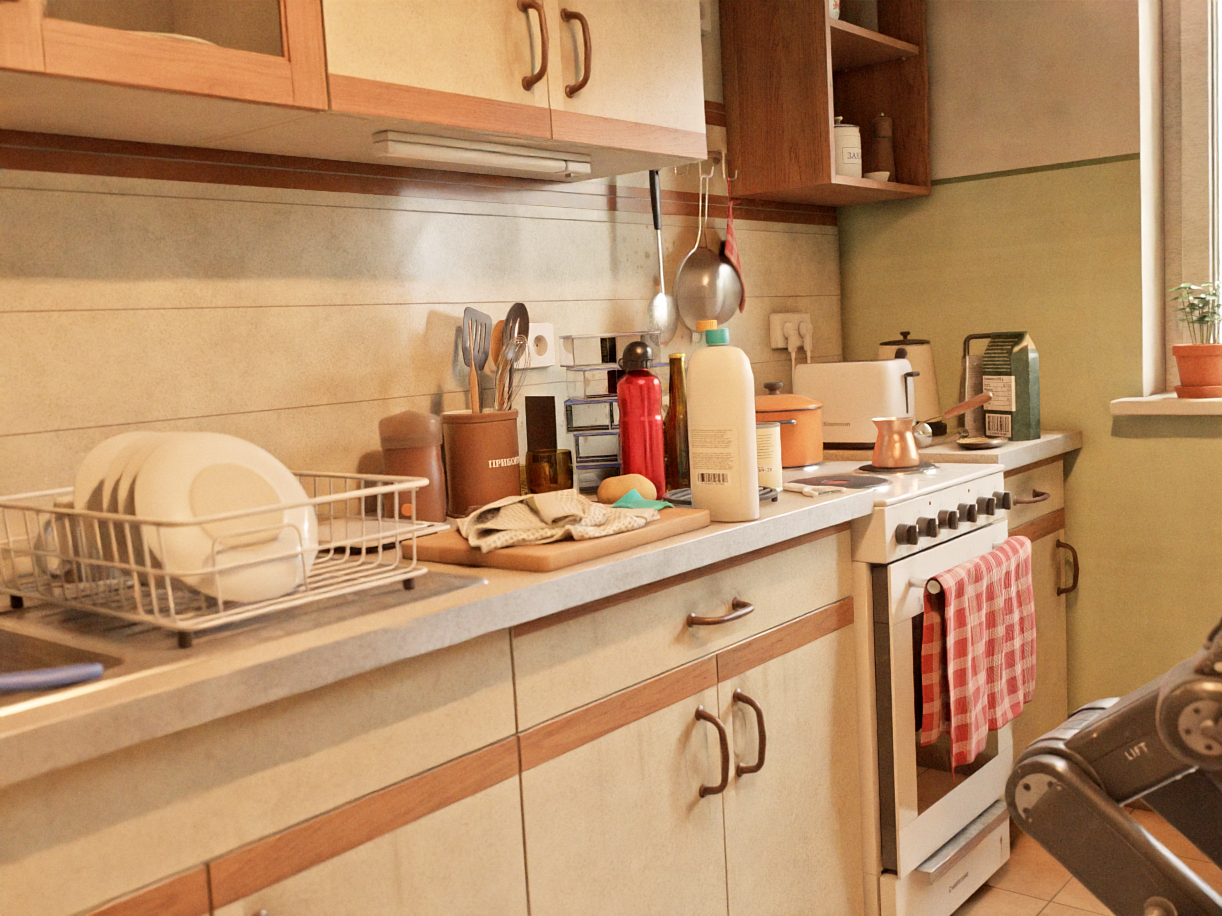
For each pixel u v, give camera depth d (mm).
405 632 1198
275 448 1778
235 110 1435
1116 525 2711
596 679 1492
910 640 2025
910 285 2957
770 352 2816
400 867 1255
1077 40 2646
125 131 1527
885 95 2903
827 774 1943
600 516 1541
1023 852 2552
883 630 1998
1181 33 2643
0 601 1409
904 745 2016
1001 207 2794
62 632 1226
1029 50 2713
